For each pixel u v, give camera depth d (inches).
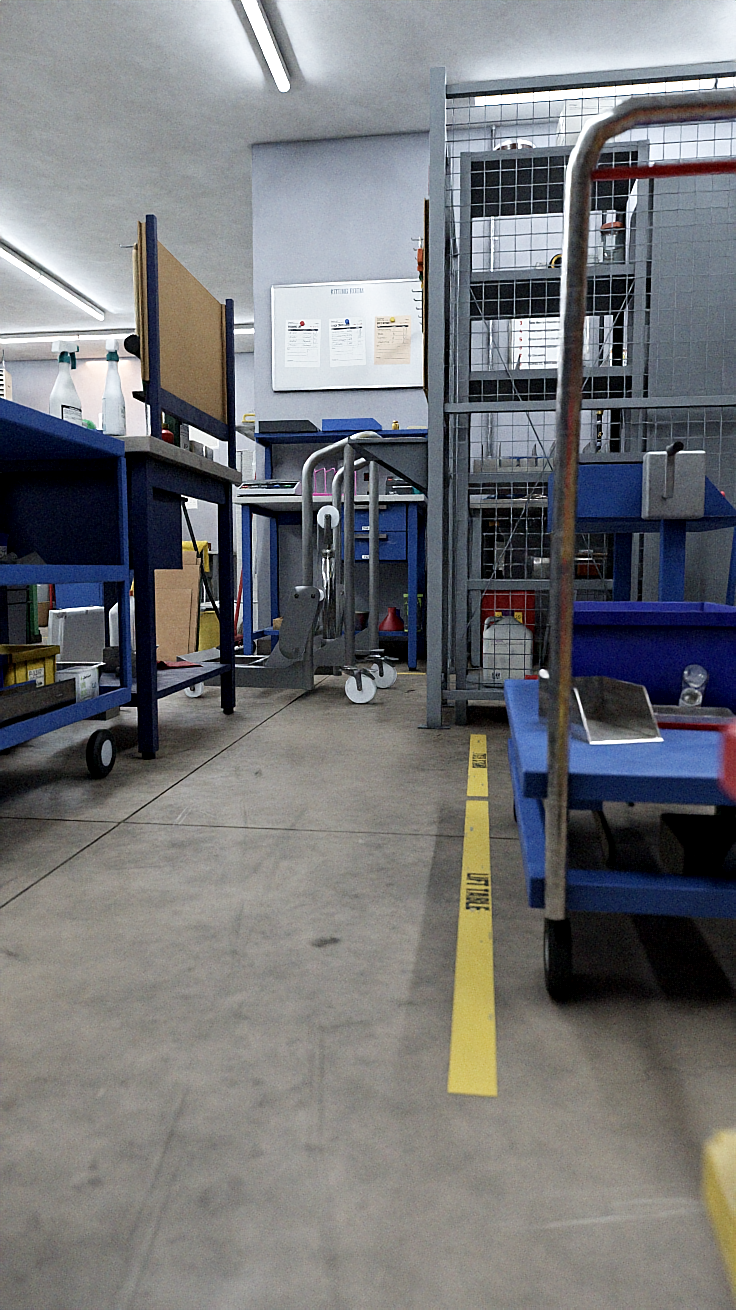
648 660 54.83
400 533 174.33
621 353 125.43
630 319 122.18
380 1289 25.10
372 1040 38.35
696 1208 28.25
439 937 49.05
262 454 204.15
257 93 176.76
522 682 70.61
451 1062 36.58
